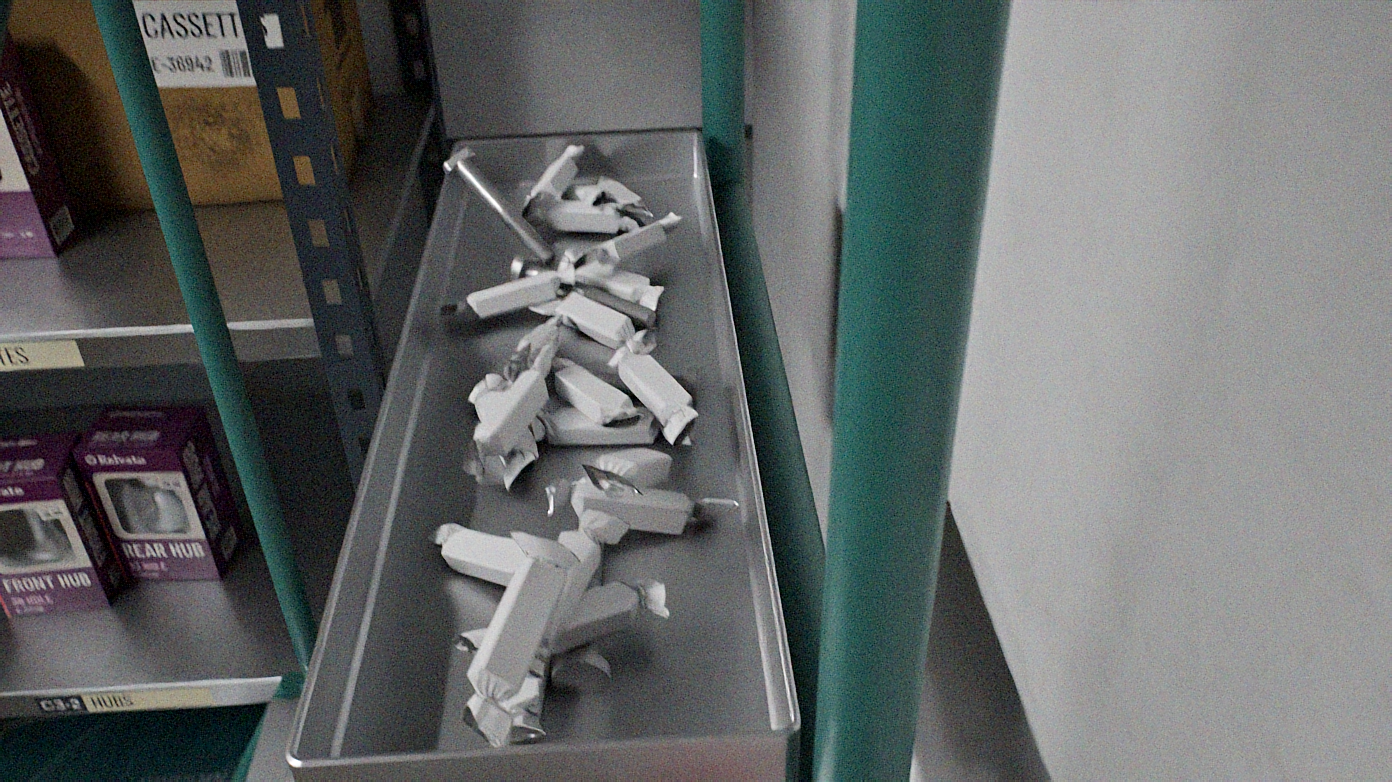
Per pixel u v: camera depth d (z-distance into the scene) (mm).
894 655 291
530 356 533
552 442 517
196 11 978
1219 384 277
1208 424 283
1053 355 390
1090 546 366
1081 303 362
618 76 1329
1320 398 235
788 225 1085
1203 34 275
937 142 213
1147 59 306
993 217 449
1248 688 270
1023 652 440
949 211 222
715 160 750
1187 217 288
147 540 1214
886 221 224
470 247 678
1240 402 267
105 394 1532
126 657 1158
